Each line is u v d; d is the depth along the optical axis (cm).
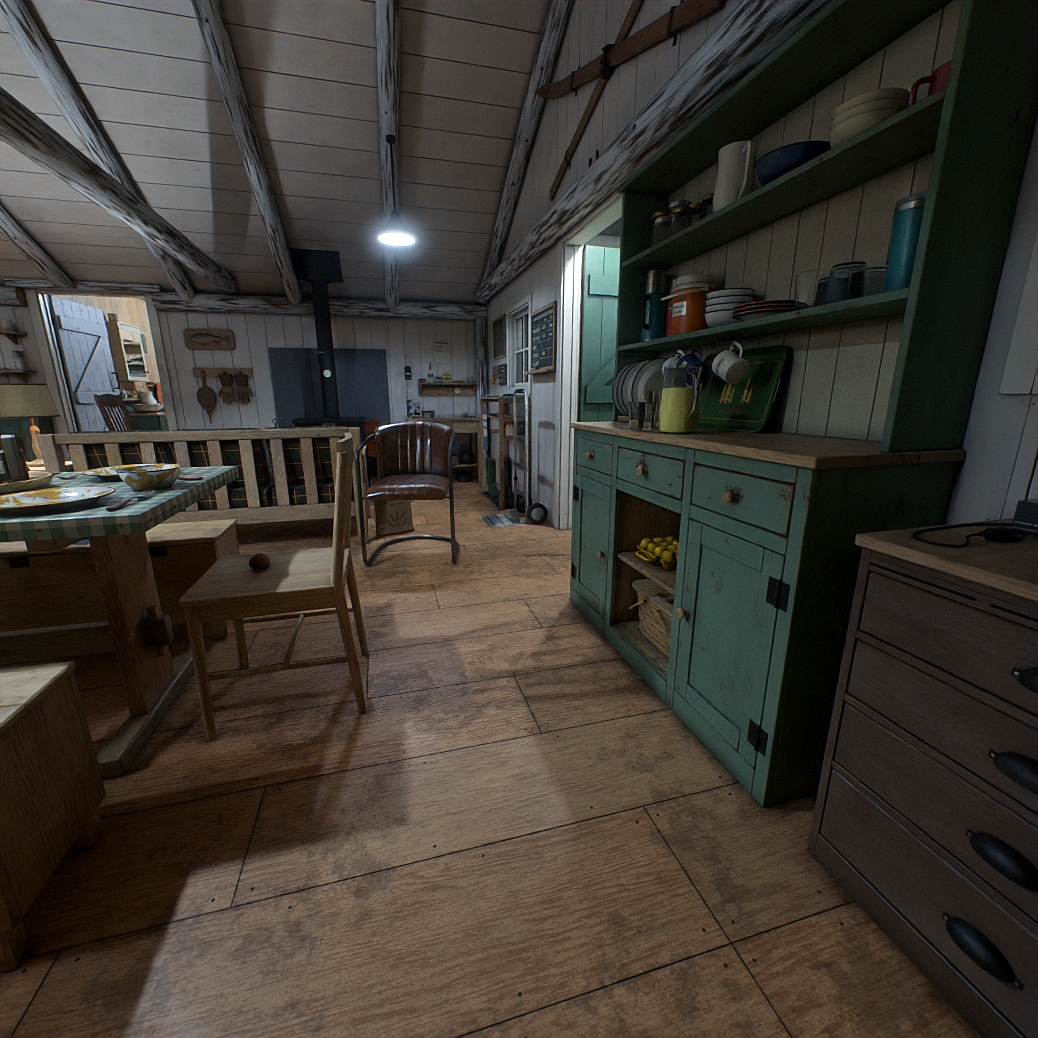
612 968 86.9
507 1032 78.3
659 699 163.2
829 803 102.2
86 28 273.9
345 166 372.9
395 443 312.0
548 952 89.5
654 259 194.4
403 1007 81.6
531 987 84.2
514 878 103.2
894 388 100.7
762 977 85.4
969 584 74.5
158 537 195.9
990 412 102.9
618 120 241.7
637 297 211.4
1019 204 96.0
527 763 135.3
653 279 200.5
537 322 379.3
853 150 107.7
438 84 324.8
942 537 87.1
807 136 139.1
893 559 85.5
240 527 379.8
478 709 158.6
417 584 263.4
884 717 89.4
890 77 116.4
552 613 227.6
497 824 116.2
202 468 176.0
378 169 378.7
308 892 100.6
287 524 387.8
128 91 306.4
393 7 271.6
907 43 112.3
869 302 104.8
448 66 315.1
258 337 506.2
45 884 102.6
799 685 113.1
